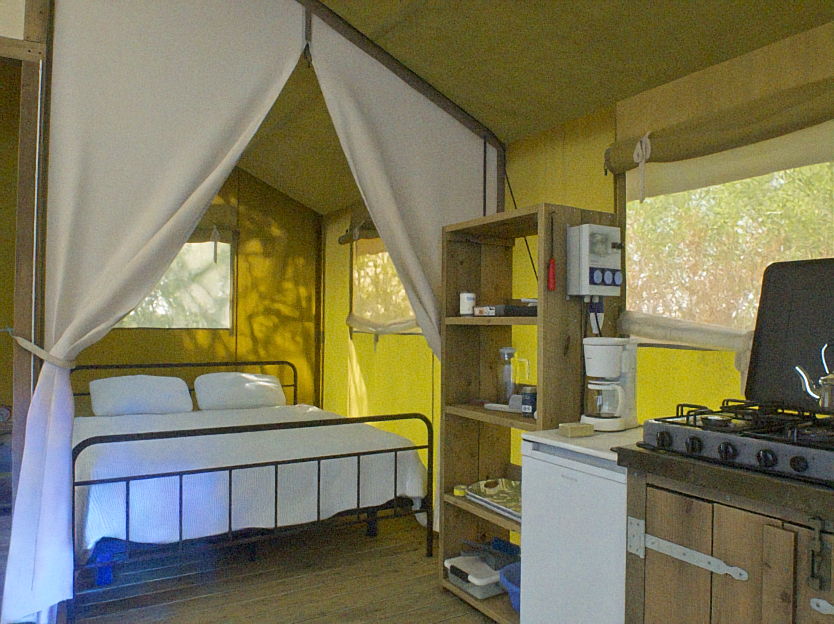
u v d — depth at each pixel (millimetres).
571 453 1824
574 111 2603
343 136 2578
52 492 1913
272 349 4892
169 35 2235
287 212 4966
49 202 2036
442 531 2678
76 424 3524
